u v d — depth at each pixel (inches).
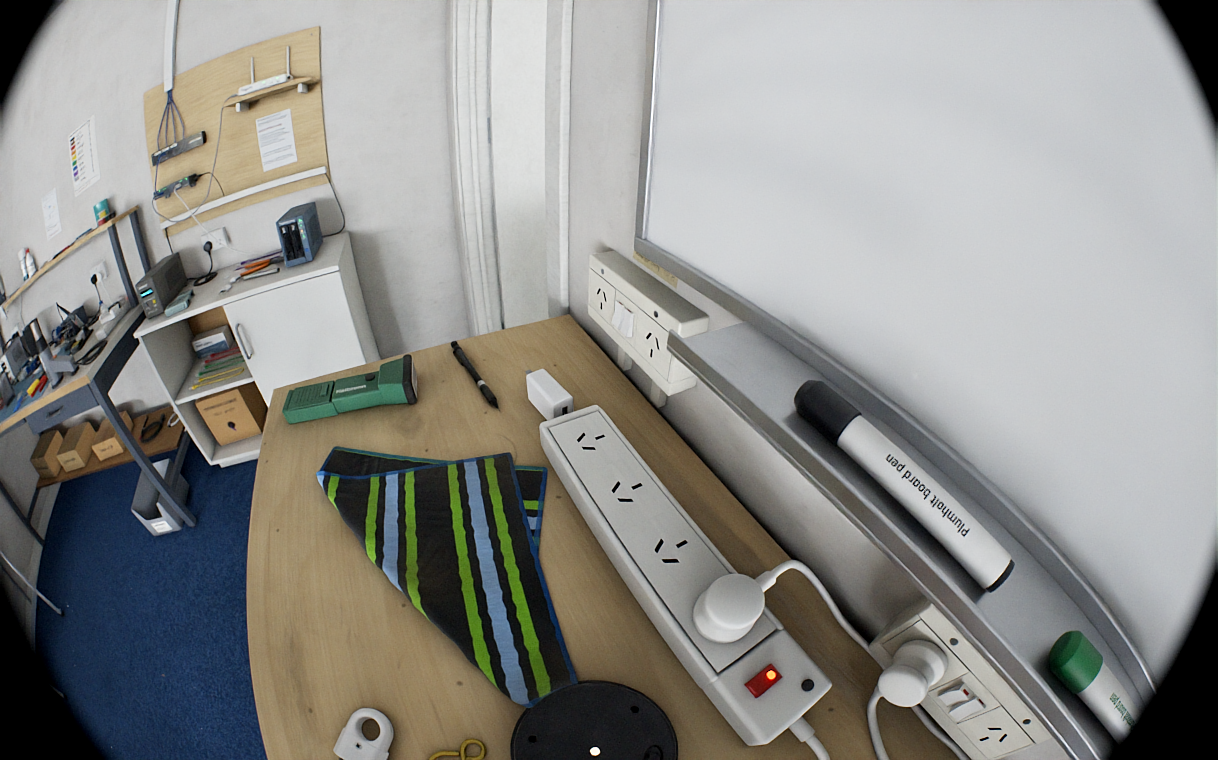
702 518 12.05
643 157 12.64
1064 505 3.40
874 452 5.75
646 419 15.86
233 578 31.18
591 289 17.37
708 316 12.74
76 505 22.78
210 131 32.82
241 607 28.46
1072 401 3.39
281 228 38.66
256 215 43.99
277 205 45.34
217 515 37.87
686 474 13.58
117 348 25.17
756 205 9.33
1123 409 2.35
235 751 12.40
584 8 13.90
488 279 58.72
